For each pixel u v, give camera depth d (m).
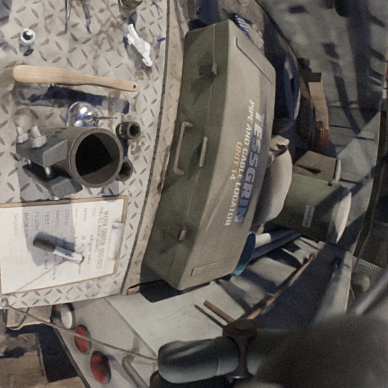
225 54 0.407
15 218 0.471
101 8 0.435
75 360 0.737
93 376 0.614
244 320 0.052
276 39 0.722
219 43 0.418
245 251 0.726
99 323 0.637
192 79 0.505
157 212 0.598
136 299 0.622
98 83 0.433
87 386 0.551
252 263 0.870
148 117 0.532
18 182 0.463
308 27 0.577
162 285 0.693
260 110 0.480
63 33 0.424
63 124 0.467
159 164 0.573
